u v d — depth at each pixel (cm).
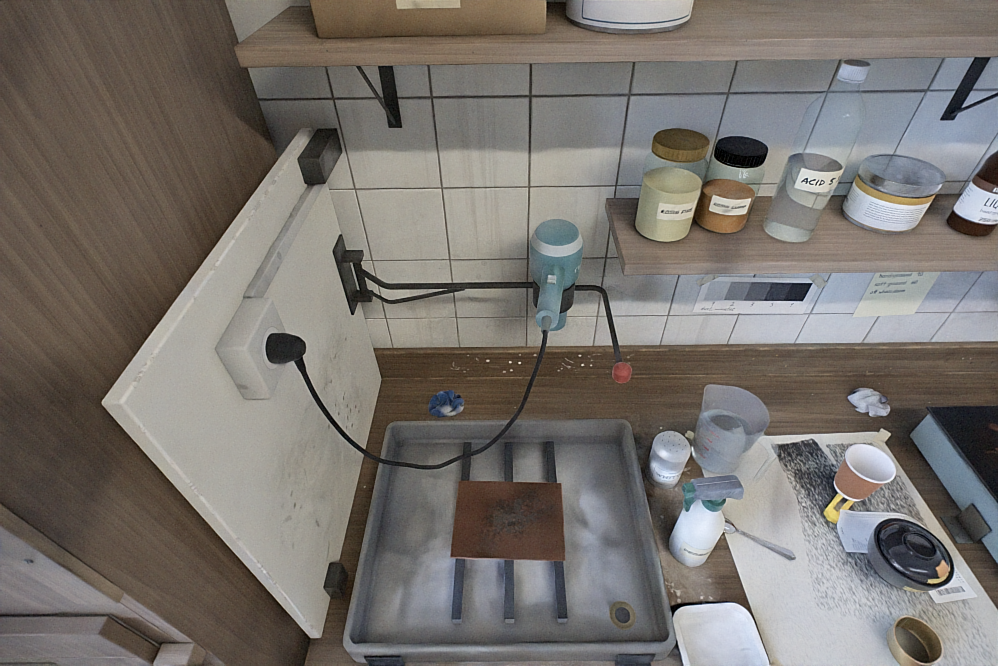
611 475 102.1
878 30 57.9
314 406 80.1
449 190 90.3
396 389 119.5
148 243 53.4
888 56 57.2
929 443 101.4
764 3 68.3
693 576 88.2
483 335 114.8
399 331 113.8
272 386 58.9
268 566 64.6
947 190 90.6
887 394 116.7
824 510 96.5
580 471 102.8
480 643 75.8
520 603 85.0
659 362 118.1
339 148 83.7
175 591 57.0
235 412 57.3
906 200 77.4
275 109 80.6
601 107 80.5
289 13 67.4
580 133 83.3
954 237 80.8
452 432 106.5
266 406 64.5
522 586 87.0
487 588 86.8
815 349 115.4
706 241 80.8
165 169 56.2
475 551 89.0
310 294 79.0
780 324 112.8
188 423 48.9
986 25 58.9
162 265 55.5
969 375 120.5
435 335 114.7
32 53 40.6
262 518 63.2
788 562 89.6
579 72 77.0
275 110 80.7
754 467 103.3
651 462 98.2
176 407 47.2
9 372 38.5
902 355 116.8
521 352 115.7
